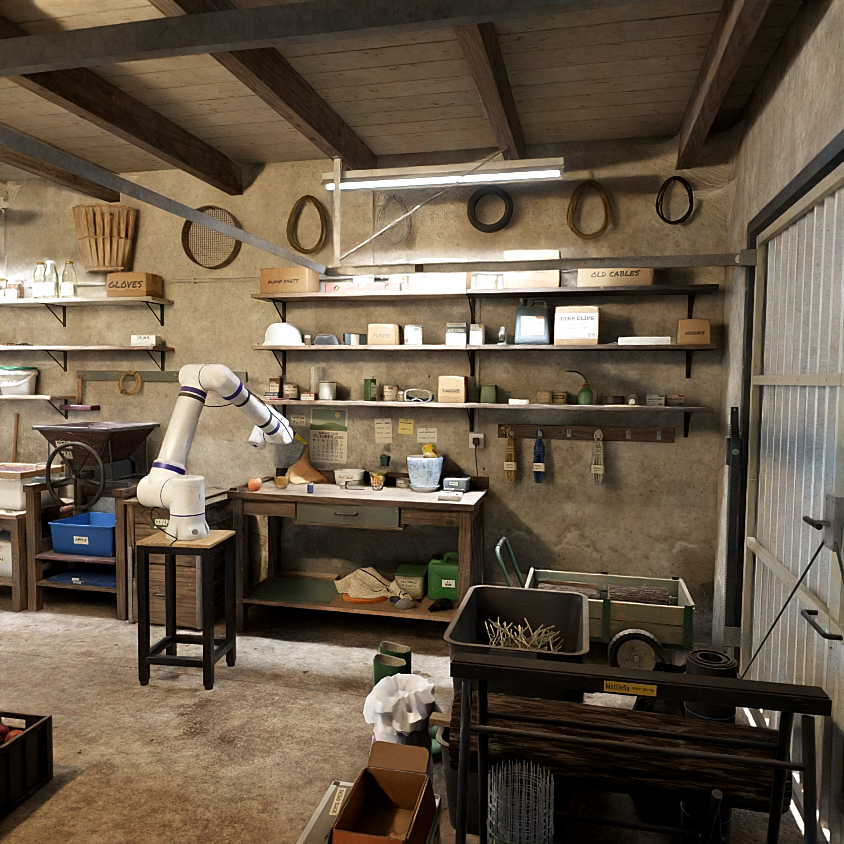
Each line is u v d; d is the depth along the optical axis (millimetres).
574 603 2690
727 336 3652
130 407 4665
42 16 2593
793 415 2643
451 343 3978
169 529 3299
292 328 4164
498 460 4100
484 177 3519
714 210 3746
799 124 2459
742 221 3356
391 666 2649
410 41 2758
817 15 2287
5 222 4801
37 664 3513
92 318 4694
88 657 3606
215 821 2283
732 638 3230
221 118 3593
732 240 3584
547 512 4049
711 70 2666
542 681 1592
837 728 2086
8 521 4309
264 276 4123
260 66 2695
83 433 4148
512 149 3473
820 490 2345
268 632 3986
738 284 3411
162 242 4537
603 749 1803
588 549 4006
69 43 1195
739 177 3450
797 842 2206
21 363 4850
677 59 2888
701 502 3847
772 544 2884
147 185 4539
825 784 2199
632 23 2601
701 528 3854
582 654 2095
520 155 3662
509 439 4002
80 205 4411
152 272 4567
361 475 4194
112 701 3120
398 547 4276
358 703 3123
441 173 3540
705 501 3841
